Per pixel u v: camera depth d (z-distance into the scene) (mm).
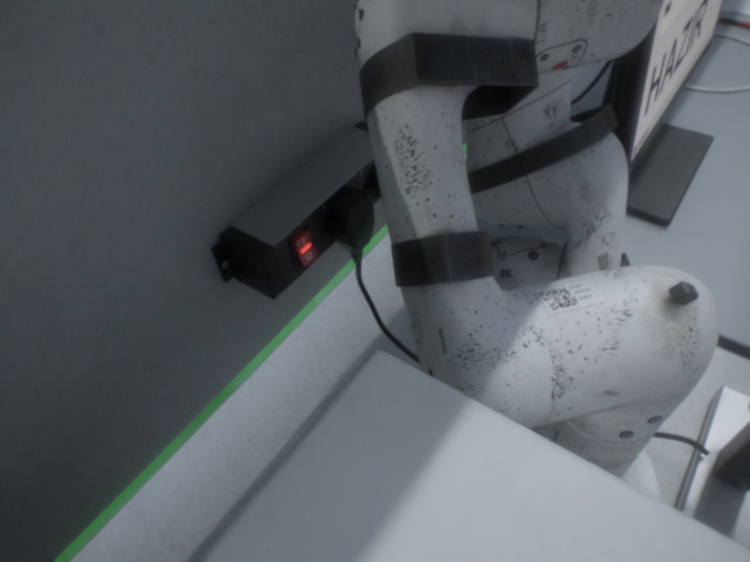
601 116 393
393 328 658
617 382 287
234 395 607
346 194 481
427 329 287
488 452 213
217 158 409
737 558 185
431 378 238
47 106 293
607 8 283
